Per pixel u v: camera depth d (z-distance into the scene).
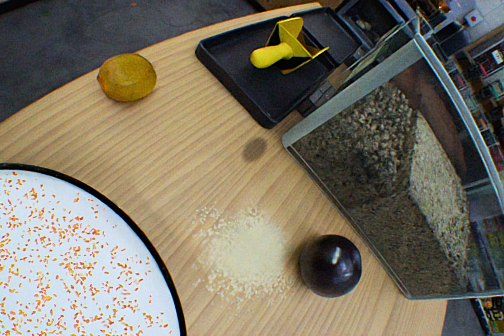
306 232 0.276
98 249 0.051
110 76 0.179
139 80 0.193
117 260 0.052
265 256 0.239
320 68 0.416
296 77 0.365
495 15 1.207
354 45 0.566
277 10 0.433
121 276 0.051
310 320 0.239
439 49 0.181
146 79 0.199
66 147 0.177
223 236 0.225
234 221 0.236
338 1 1.487
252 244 0.237
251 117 0.293
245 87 0.300
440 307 0.400
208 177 0.238
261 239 0.244
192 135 0.244
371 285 0.305
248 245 0.234
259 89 0.312
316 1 1.574
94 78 0.208
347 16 1.636
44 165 0.163
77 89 0.196
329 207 0.309
